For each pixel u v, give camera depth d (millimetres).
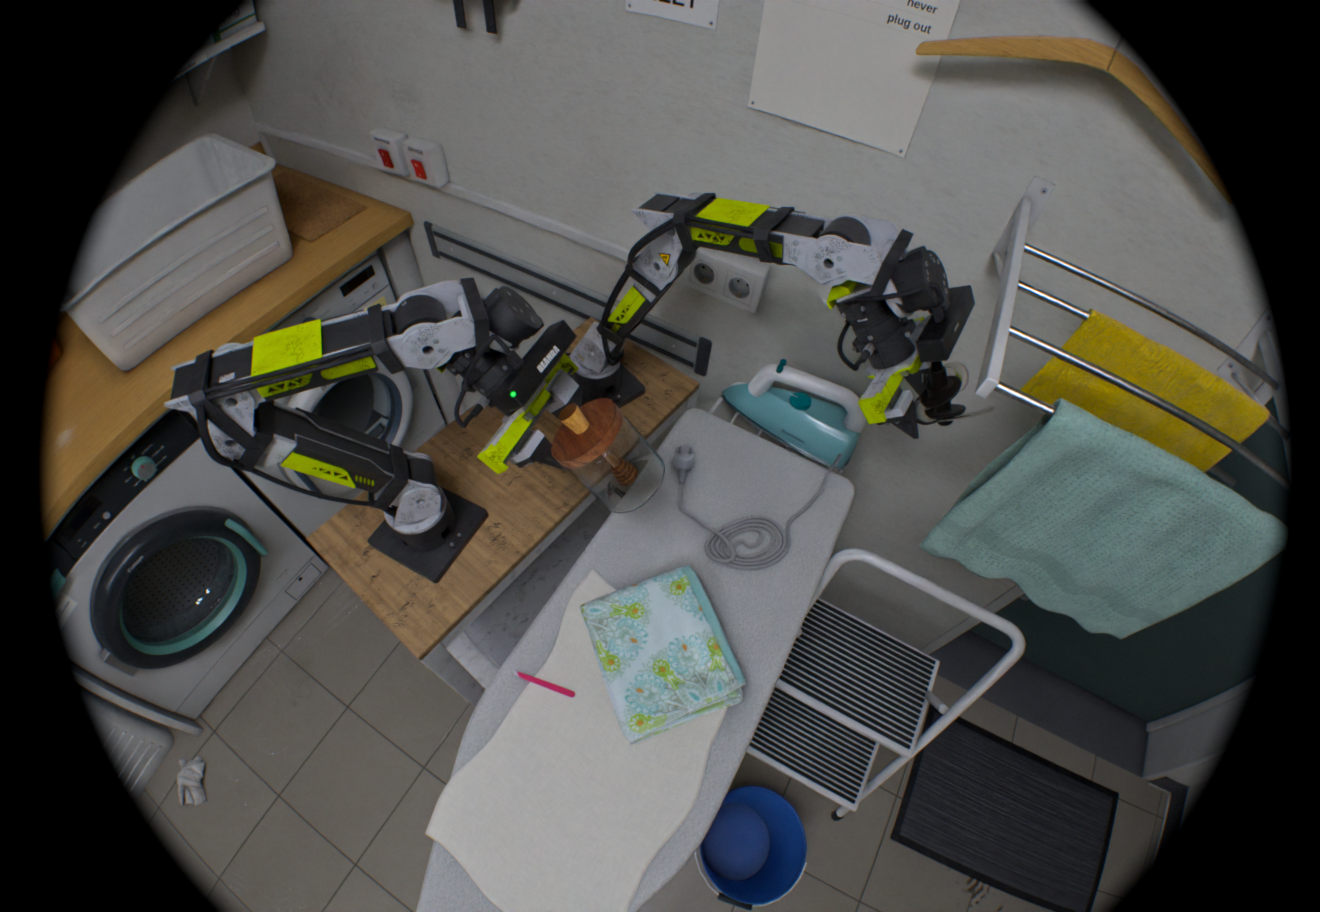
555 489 952
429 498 773
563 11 781
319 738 1442
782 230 615
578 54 825
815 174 790
